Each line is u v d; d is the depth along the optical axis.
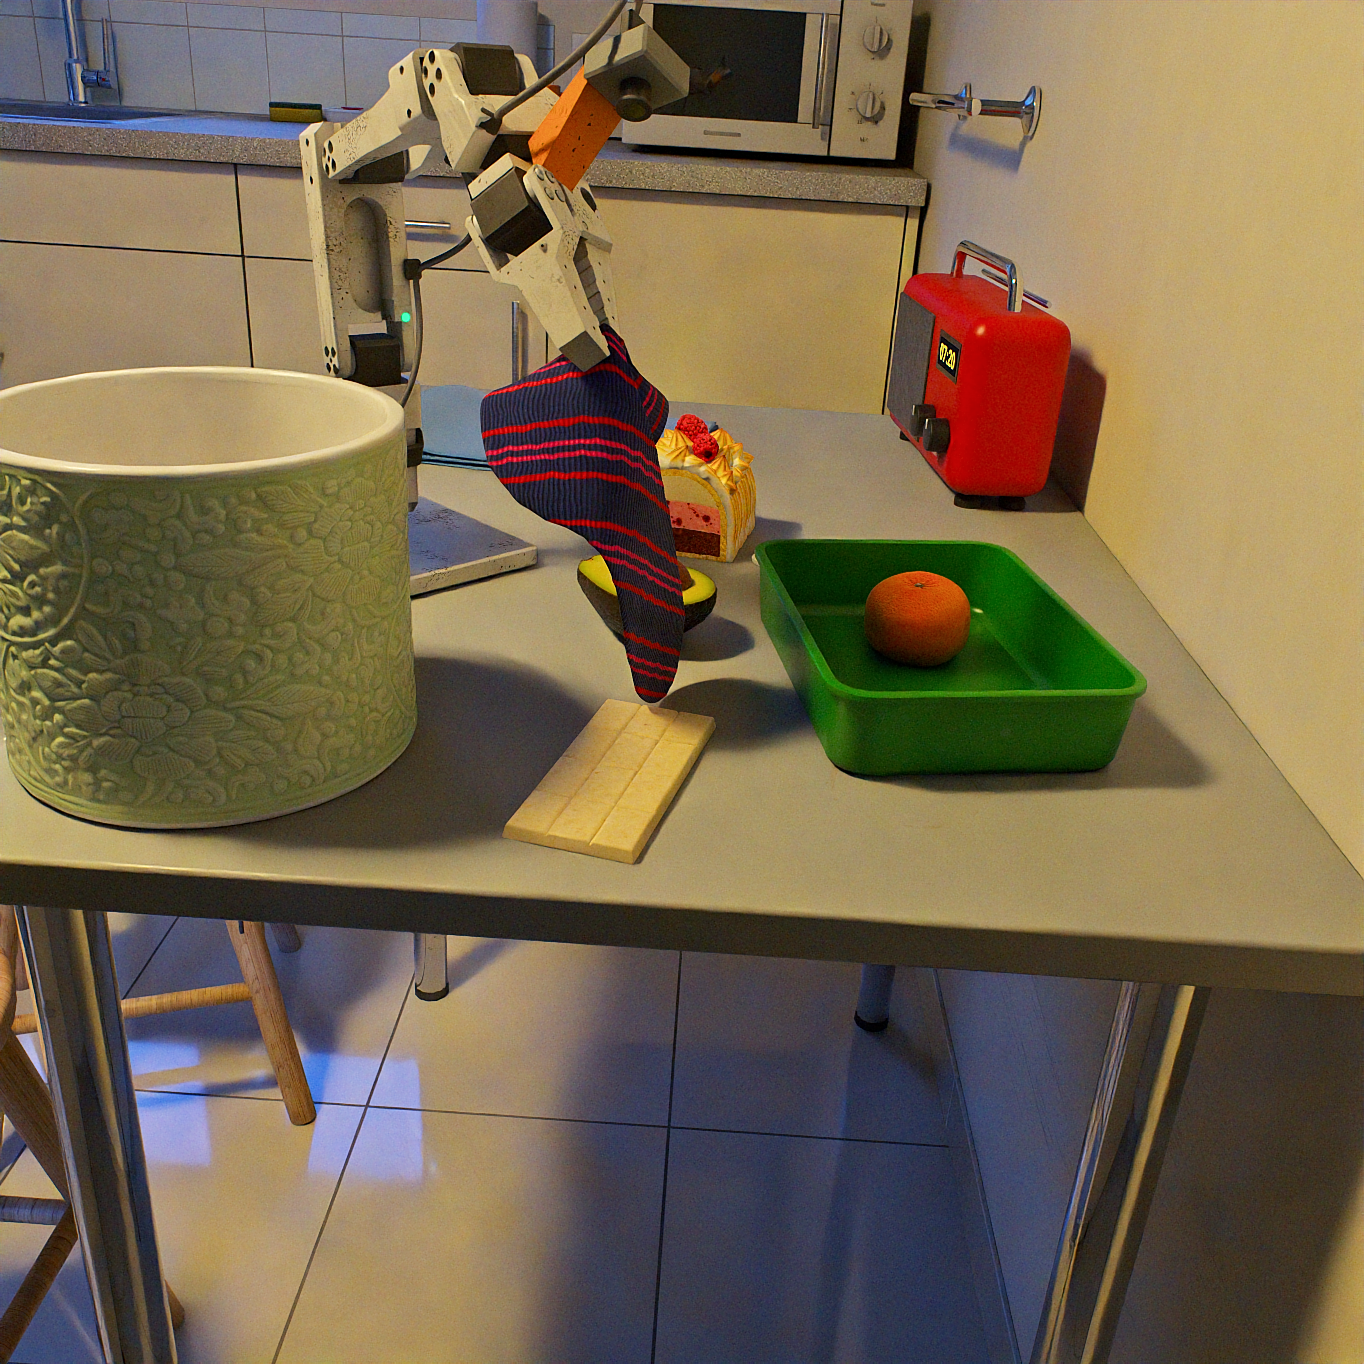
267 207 2.102
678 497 0.906
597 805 0.595
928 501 1.080
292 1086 1.374
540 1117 1.420
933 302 1.113
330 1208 1.293
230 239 2.125
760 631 0.808
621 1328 1.189
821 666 0.643
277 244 2.125
